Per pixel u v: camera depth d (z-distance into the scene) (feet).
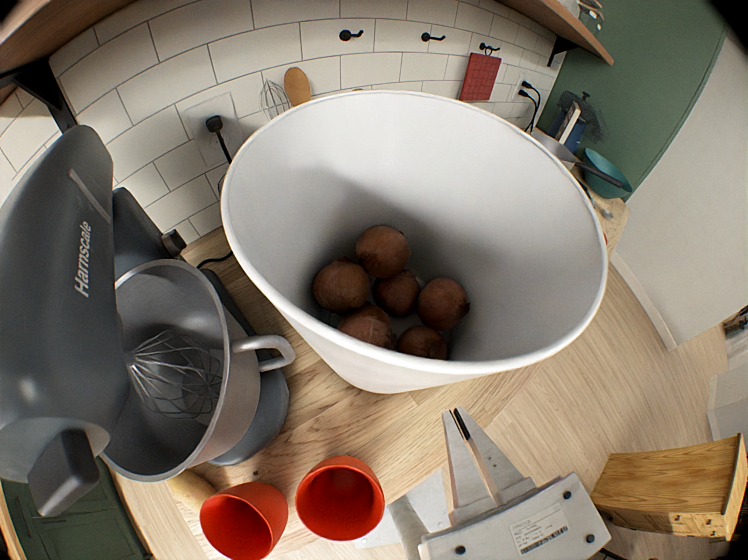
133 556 1.358
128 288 0.681
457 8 0.987
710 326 2.417
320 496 0.777
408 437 1.045
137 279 0.689
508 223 0.768
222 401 0.502
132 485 2.513
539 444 3.368
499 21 1.150
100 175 0.407
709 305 2.422
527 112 2.507
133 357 0.509
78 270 0.230
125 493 2.368
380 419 1.085
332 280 0.971
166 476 0.388
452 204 0.950
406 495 3.046
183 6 0.419
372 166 0.876
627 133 1.694
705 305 2.566
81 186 0.281
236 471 0.912
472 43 1.317
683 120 0.815
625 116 1.580
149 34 0.431
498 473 0.452
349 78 1.251
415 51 1.248
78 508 1.107
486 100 1.996
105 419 0.201
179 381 0.955
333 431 1.050
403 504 2.563
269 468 0.940
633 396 3.578
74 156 0.273
